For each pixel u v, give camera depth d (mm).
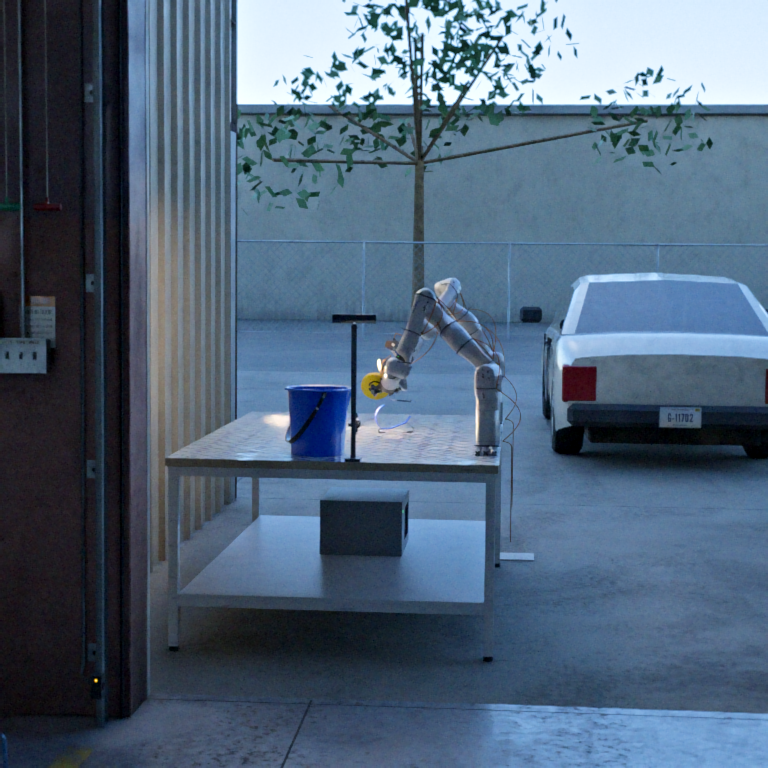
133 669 5133
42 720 5065
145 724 5029
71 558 5077
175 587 5951
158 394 7694
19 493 5073
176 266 7960
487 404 6197
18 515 5079
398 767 4624
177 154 7917
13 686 5127
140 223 5124
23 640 5112
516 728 5024
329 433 5984
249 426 7066
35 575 5091
